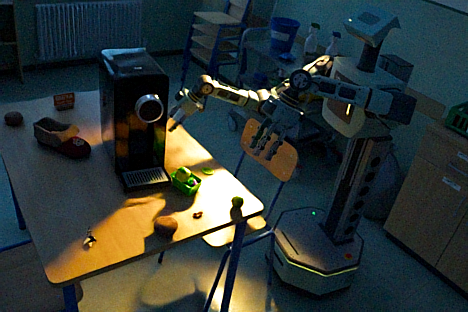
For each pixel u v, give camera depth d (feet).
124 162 5.138
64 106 6.452
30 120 6.071
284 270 6.893
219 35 11.551
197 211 4.895
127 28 14.284
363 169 6.301
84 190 4.910
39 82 12.763
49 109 6.430
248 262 7.669
